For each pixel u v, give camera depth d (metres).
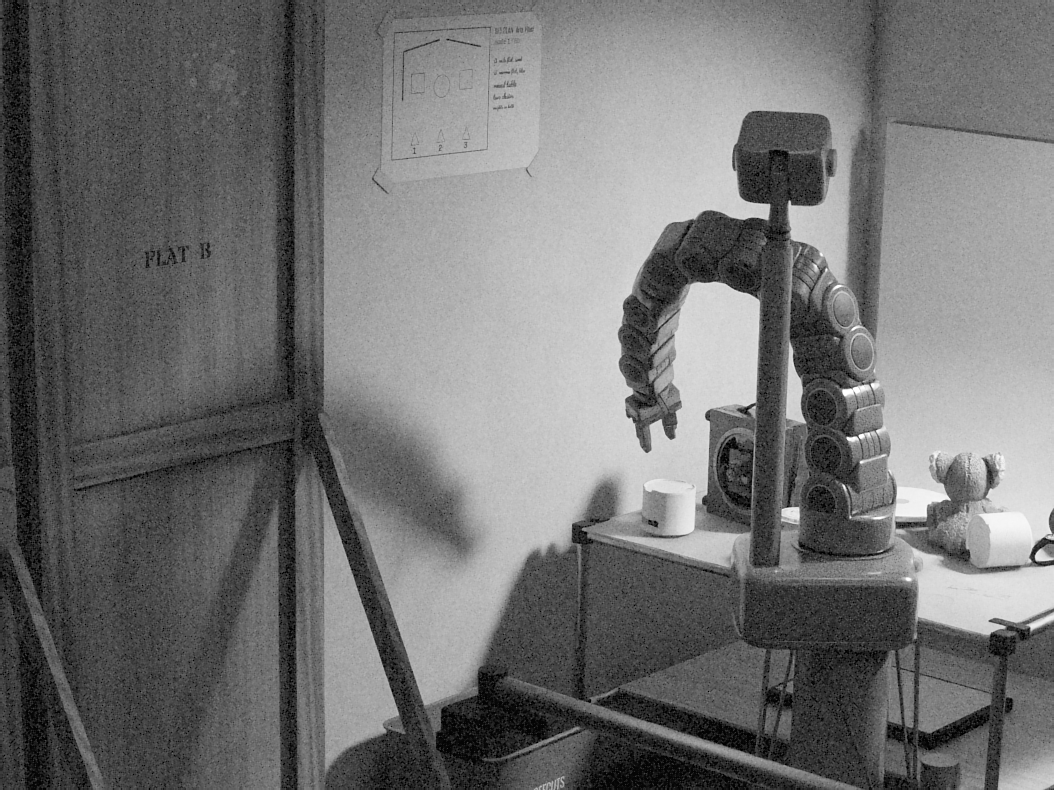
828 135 4.136
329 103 4.399
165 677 4.253
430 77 4.573
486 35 4.664
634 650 5.328
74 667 4.072
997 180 5.345
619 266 5.071
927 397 5.509
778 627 4.248
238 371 4.260
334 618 4.632
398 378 4.649
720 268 4.263
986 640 4.375
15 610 3.888
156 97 4.022
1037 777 4.673
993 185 5.353
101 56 3.924
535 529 5.017
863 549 4.315
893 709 4.942
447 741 2.154
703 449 5.387
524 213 4.830
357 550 4.334
